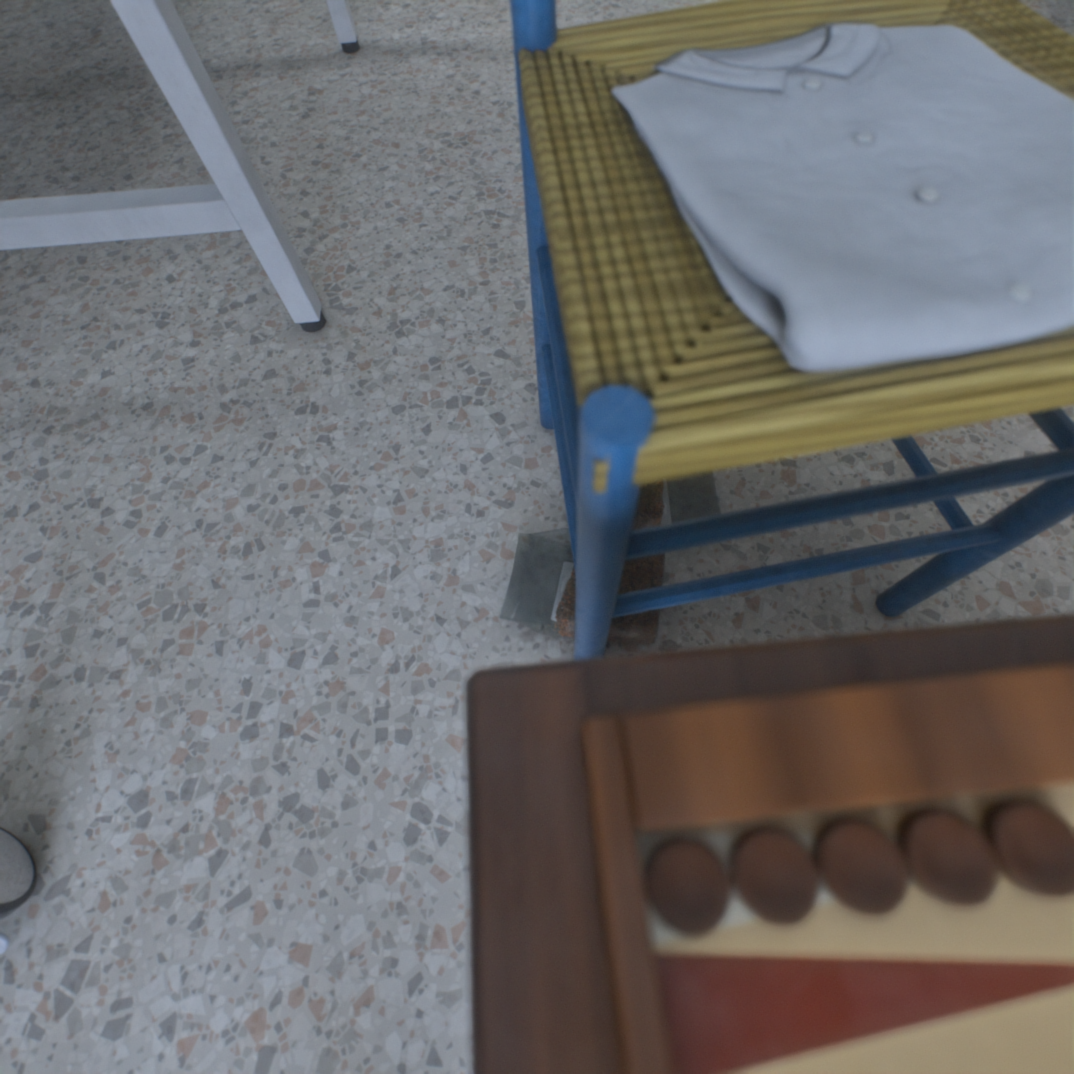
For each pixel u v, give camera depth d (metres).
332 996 0.515
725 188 0.282
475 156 1.103
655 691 0.219
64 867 0.571
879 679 0.218
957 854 0.179
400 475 0.770
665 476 0.259
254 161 1.124
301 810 0.586
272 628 0.678
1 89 1.287
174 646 0.672
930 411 0.252
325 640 0.669
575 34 0.391
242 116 1.200
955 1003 0.167
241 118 1.197
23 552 0.739
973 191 0.278
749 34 0.380
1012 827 0.182
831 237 0.264
